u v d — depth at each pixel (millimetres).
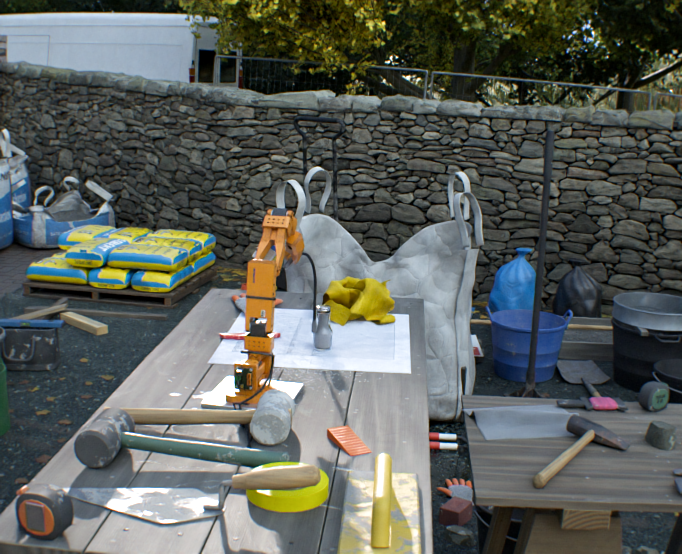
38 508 1156
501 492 1732
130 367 4555
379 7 13091
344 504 1294
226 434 1569
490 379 4573
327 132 6528
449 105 6115
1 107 9709
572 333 5398
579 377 4618
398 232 6389
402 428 1624
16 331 4398
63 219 7937
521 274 5735
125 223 7979
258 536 1220
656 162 5802
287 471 1248
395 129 6364
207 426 1600
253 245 6845
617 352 4492
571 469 1843
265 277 1730
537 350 4469
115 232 6306
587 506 1700
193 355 1998
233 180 6880
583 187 5902
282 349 2063
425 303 3800
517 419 2089
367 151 6426
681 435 2033
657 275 5829
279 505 1291
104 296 5951
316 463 1464
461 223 3739
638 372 4399
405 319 2354
